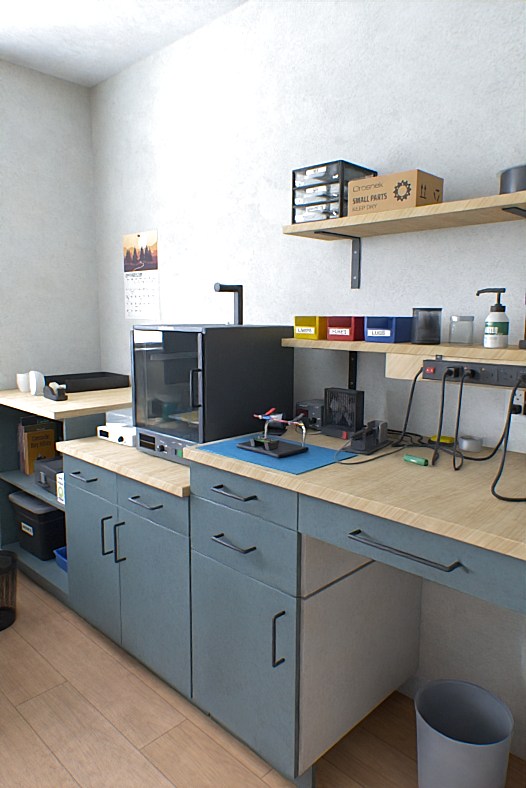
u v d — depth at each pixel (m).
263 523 1.434
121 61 2.637
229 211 2.305
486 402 1.630
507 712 1.448
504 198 1.310
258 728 1.525
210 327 1.710
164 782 1.558
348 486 1.256
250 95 2.162
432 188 1.540
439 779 1.390
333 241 1.954
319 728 1.486
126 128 2.755
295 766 1.444
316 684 1.457
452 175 1.637
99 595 2.097
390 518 1.136
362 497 1.182
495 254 1.573
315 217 1.999
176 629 1.759
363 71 1.810
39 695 1.905
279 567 1.408
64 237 2.927
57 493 2.403
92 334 3.093
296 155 2.033
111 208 2.919
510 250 1.544
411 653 1.823
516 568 0.990
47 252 2.871
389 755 1.656
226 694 1.610
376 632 1.650
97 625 2.130
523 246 1.519
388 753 1.663
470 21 1.563
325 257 1.985
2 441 2.768
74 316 3.008
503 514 1.089
